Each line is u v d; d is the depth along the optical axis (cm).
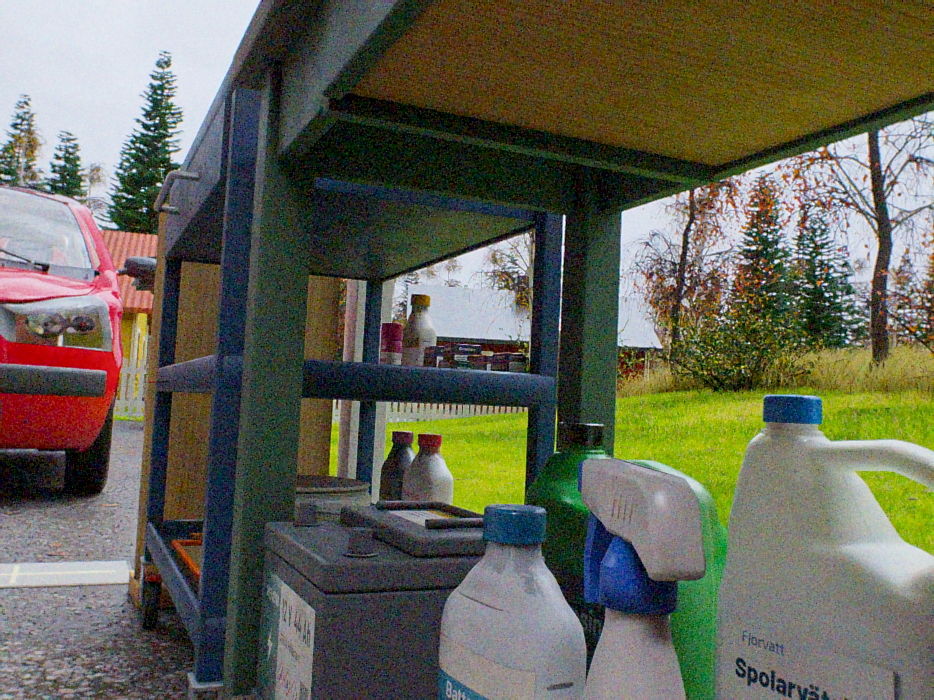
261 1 76.8
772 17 50.3
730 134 71.2
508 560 52.0
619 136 73.1
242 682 79.5
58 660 140.9
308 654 62.4
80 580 199.1
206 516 97.7
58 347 325.6
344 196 112.2
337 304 207.5
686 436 701.8
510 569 51.7
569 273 99.8
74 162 3911.6
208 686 95.3
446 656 54.1
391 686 61.7
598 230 98.0
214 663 96.8
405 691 62.1
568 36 54.1
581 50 56.1
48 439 326.1
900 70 56.8
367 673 61.0
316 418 203.9
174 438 189.5
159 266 189.7
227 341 99.1
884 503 415.2
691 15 50.5
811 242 3149.0
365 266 168.7
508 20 52.3
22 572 204.6
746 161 77.1
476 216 120.2
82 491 368.4
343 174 87.9
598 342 97.3
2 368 309.1
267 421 81.6
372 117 67.2
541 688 48.0
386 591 62.1
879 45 53.3
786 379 1175.8
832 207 1206.6
